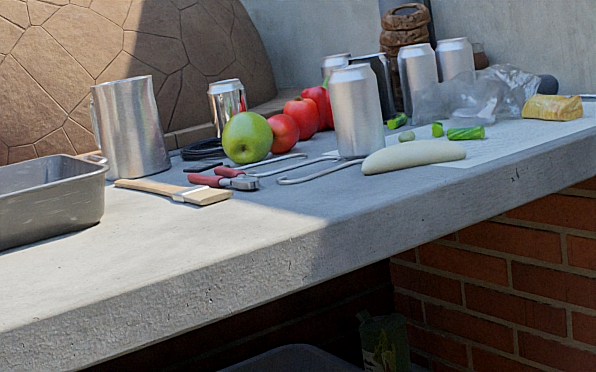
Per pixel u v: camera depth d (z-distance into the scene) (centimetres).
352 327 165.3
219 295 68.3
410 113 131.1
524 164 88.0
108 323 62.9
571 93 128.9
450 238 142.5
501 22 138.4
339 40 183.1
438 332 153.1
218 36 159.2
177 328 66.3
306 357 144.6
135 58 141.4
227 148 108.8
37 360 59.9
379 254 77.5
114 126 115.7
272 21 206.5
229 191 90.6
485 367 142.5
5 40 132.0
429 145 91.7
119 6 142.9
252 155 108.7
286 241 71.5
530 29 133.0
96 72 136.8
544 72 132.7
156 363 141.5
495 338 137.9
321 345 161.3
